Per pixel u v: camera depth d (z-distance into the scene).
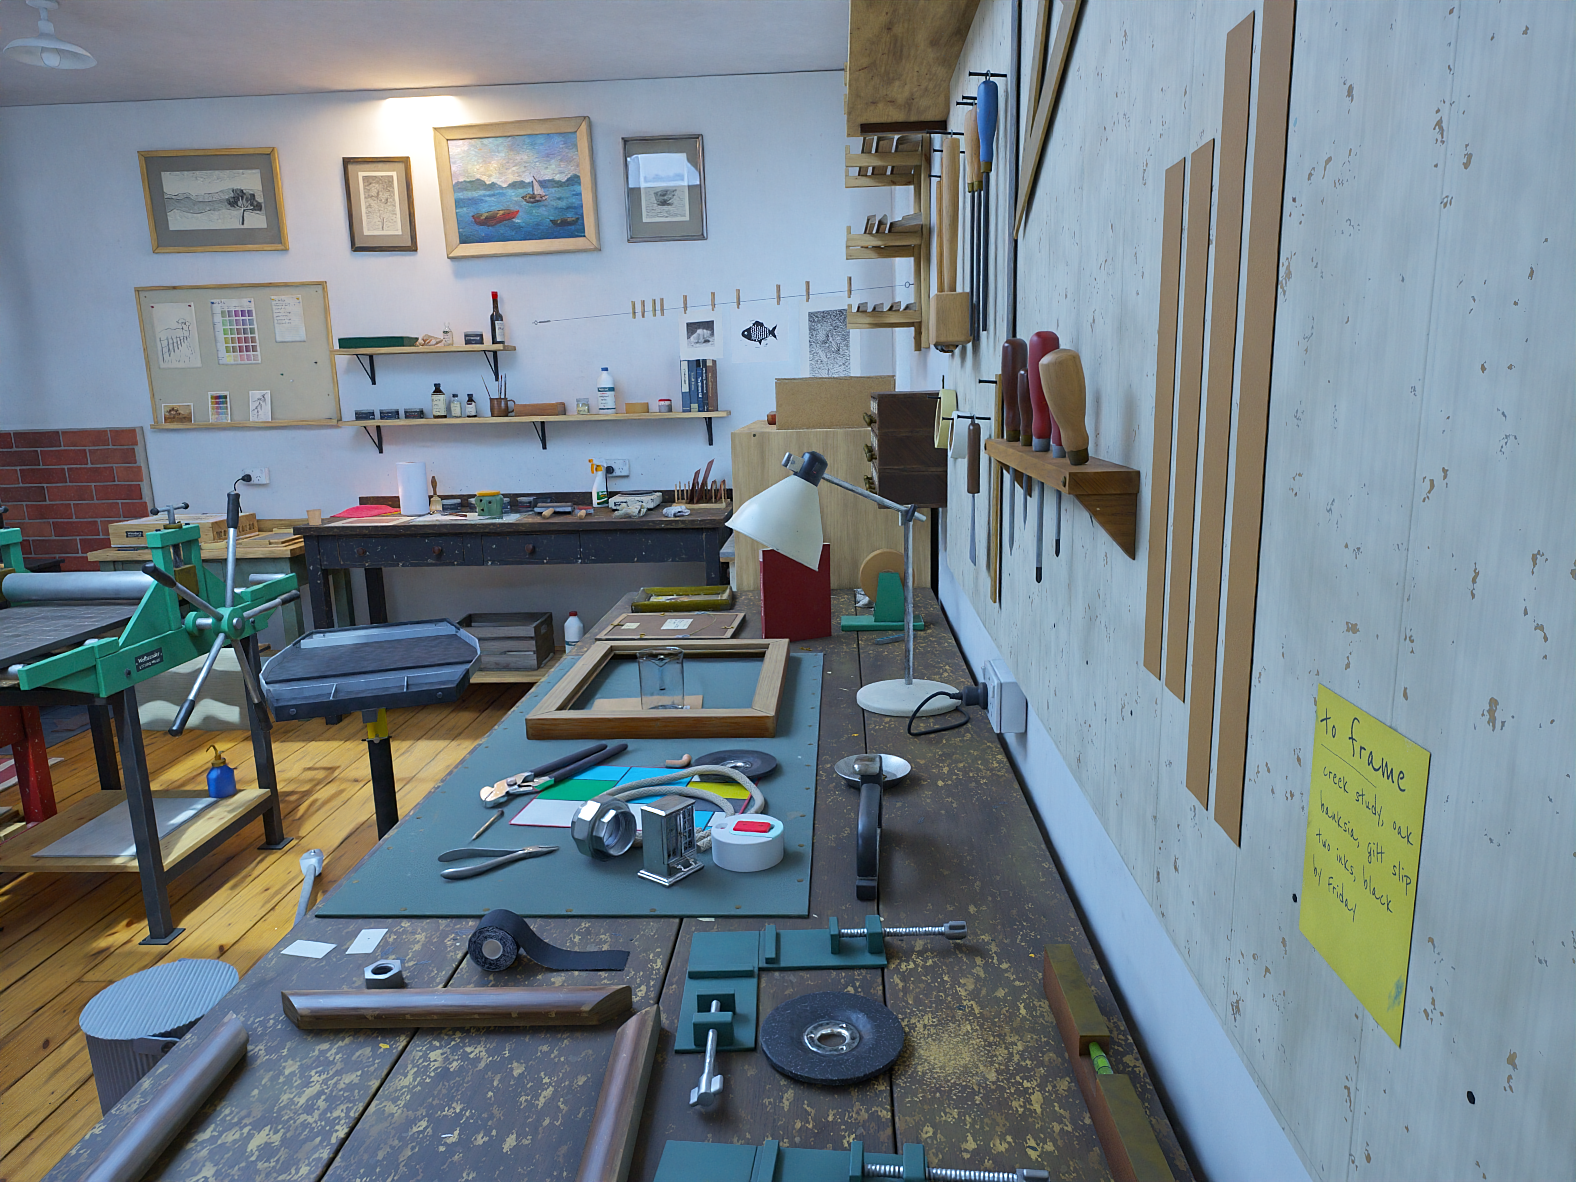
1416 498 0.387
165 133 4.740
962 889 1.081
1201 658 0.618
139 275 4.877
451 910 1.058
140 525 4.613
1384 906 0.413
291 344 4.891
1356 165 0.426
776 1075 0.799
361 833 3.453
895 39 1.753
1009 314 1.254
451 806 1.324
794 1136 0.734
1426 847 0.383
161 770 4.091
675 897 1.073
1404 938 0.398
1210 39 0.589
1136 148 0.737
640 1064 0.781
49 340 4.959
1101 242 0.839
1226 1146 0.693
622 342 4.829
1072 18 0.893
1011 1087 0.778
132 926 2.883
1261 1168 0.635
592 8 3.731
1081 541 0.925
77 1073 2.257
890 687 1.709
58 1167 0.723
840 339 3.629
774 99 4.582
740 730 1.547
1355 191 0.428
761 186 4.659
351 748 4.285
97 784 3.959
